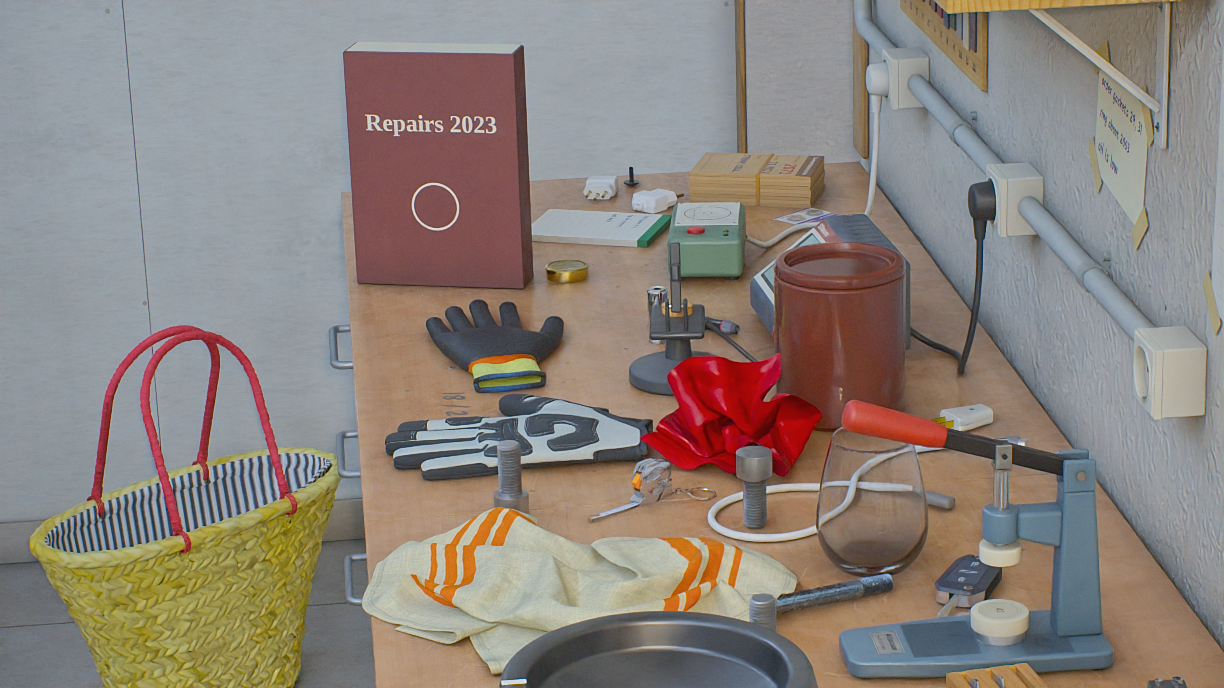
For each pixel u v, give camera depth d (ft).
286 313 15.170
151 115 14.771
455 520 8.113
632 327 9.700
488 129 9.977
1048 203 8.732
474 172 10.037
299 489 13.472
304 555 13.606
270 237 15.034
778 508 8.119
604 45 14.904
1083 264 8.092
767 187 11.021
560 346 9.535
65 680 13.996
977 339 9.463
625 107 15.017
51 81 14.664
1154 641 7.199
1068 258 8.221
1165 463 7.656
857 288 8.526
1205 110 7.108
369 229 10.188
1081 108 8.278
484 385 9.162
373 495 8.316
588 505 8.189
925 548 7.811
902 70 10.315
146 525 13.648
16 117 14.702
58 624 14.635
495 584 7.482
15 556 15.402
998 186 8.767
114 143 14.796
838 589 7.457
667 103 15.033
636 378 9.093
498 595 7.472
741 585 7.550
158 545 12.900
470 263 10.147
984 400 8.906
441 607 7.518
